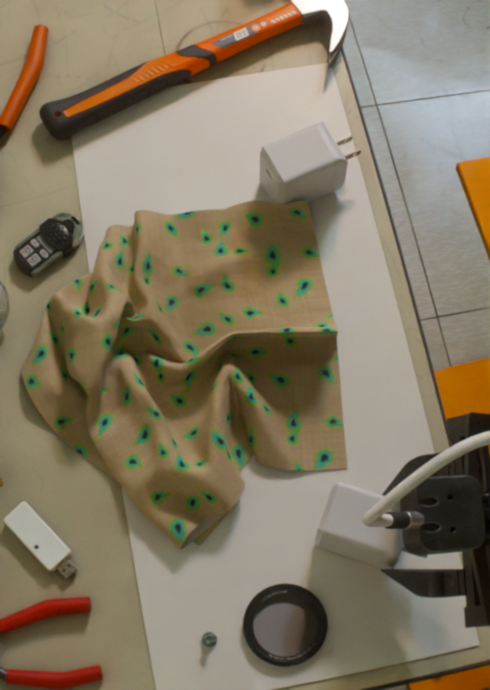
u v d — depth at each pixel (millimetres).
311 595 825
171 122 993
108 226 953
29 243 937
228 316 918
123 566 841
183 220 952
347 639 817
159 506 844
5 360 907
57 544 838
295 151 915
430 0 2141
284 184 905
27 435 882
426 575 746
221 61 1021
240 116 995
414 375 899
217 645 816
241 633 819
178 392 893
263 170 936
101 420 876
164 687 803
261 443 864
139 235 924
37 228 954
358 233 949
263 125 992
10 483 866
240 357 897
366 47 2093
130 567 841
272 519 854
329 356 904
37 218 958
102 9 1048
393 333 913
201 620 823
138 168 975
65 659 812
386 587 832
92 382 857
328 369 900
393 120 2027
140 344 909
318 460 870
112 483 867
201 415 879
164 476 839
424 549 645
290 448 871
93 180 971
